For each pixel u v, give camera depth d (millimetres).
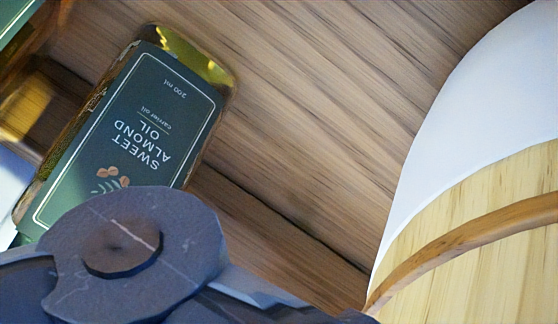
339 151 290
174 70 255
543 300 120
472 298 134
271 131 295
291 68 265
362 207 311
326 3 237
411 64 244
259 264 317
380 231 320
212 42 268
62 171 219
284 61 263
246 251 316
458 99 188
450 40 231
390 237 189
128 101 240
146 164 235
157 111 245
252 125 296
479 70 185
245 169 319
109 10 272
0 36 224
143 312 51
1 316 52
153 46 255
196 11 259
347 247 337
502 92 168
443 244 151
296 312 51
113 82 242
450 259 148
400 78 251
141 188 61
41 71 298
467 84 187
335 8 237
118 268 54
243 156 312
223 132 305
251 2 247
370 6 232
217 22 259
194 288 52
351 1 233
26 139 283
